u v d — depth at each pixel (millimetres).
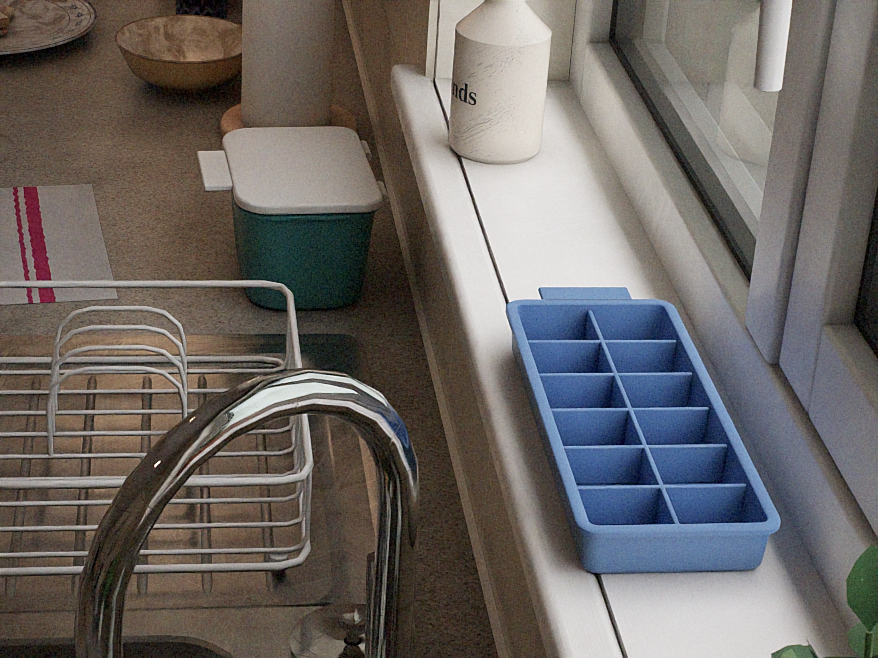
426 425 1552
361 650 1275
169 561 1370
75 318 1678
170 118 2102
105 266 1770
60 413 1506
